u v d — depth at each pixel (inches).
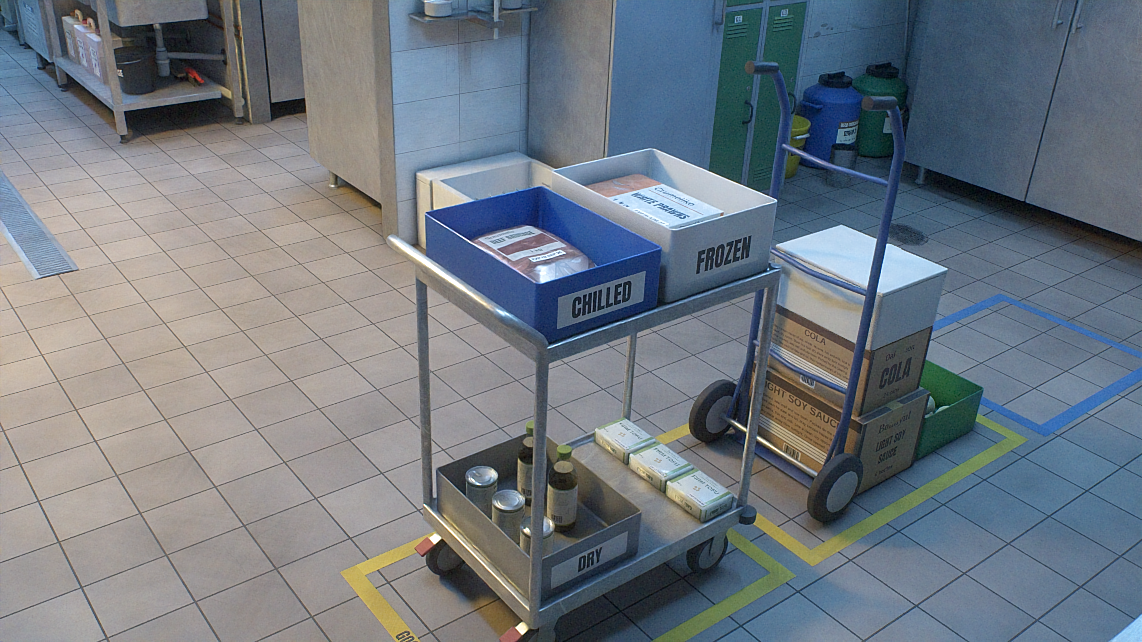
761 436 120.57
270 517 106.60
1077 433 126.31
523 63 168.04
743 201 87.77
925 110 194.01
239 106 218.99
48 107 226.60
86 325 140.92
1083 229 185.71
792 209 189.07
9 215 172.74
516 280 73.98
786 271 111.49
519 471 96.38
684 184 93.10
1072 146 173.53
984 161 187.09
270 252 164.07
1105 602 100.02
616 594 98.48
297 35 219.94
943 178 207.23
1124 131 166.15
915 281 104.94
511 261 79.88
